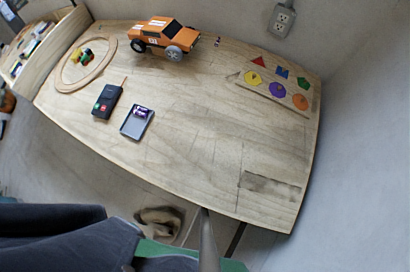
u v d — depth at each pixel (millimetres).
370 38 248
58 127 1094
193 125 449
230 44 542
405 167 122
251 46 543
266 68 499
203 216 372
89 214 211
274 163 421
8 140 1041
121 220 246
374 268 90
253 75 465
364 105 289
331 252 222
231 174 413
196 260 231
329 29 332
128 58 523
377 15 164
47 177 963
